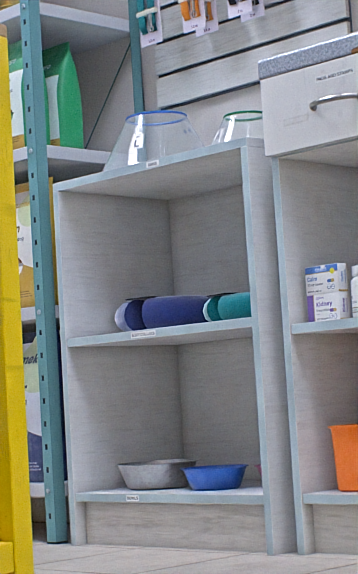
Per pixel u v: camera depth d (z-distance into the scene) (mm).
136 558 2590
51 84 3202
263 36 2998
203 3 3028
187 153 2685
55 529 2953
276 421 2546
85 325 2984
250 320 2560
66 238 2973
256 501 2540
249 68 3026
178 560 2515
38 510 3544
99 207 3050
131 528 2824
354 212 2686
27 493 1652
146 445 3073
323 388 2561
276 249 2598
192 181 2952
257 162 2586
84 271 2999
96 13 3205
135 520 2815
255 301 2548
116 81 3372
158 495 2729
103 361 3010
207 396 3102
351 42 2397
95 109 3427
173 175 2859
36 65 3054
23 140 3108
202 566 2404
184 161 2699
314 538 2498
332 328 2444
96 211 3042
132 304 2874
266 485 2519
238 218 3044
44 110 3057
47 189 3038
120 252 3080
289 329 2513
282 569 2294
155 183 2949
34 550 2853
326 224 2620
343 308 2475
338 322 2435
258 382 2539
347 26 2832
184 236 3166
